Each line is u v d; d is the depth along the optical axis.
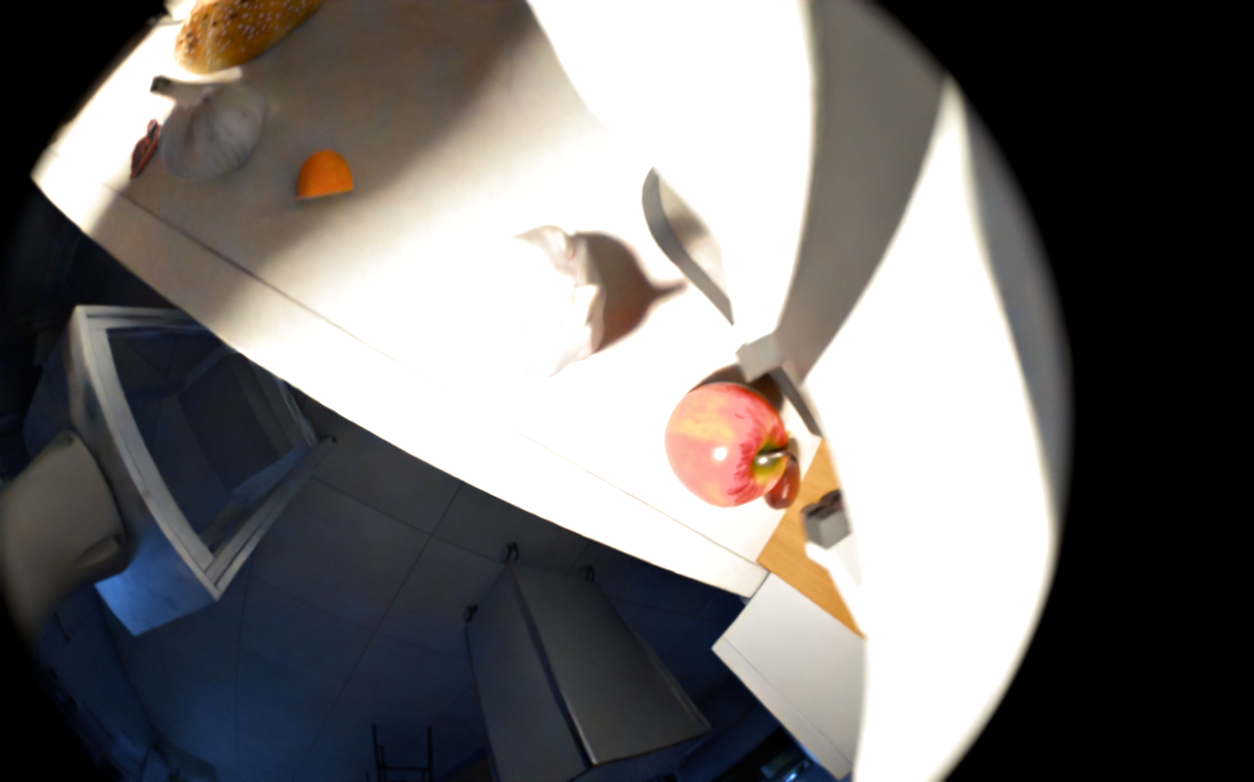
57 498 0.104
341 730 1.300
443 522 1.136
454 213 0.126
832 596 0.163
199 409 0.615
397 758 1.488
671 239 0.125
